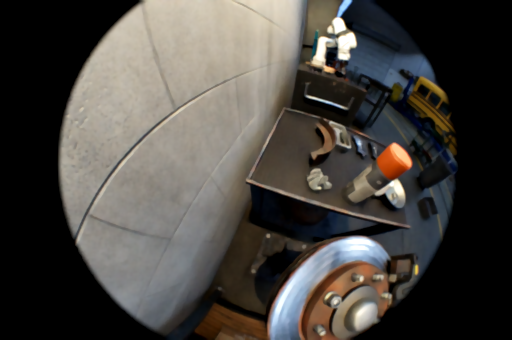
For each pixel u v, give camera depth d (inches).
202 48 5.41
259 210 20.92
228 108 11.65
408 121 129.39
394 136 77.63
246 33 8.21
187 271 11.18
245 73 11.80
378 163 6.85
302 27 34.13
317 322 2.90
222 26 5.47
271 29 12.01
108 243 2.55
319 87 22.58
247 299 21.74
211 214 15.22
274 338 2.66
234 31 6.79
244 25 7.25
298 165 14.05
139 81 3.18
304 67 25.05
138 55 2.42
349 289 4.07
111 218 3.05
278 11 10.66
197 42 4.80
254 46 10.69
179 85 5.48
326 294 4.20
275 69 21.19
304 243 32.61
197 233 12.54
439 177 23.90
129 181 4.20
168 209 7.51
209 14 3.92
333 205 10.82
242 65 10.55
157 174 6.08
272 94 25.56
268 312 4.58
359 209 10.26
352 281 4.41
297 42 33.97
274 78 22.76
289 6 12.84
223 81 9.12
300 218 25.78
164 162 6.44
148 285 4.67
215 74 7.83
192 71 5.80
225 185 17.24
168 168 6.89
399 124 102.94
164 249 7.20
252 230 36.17
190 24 3.53
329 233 25.40
